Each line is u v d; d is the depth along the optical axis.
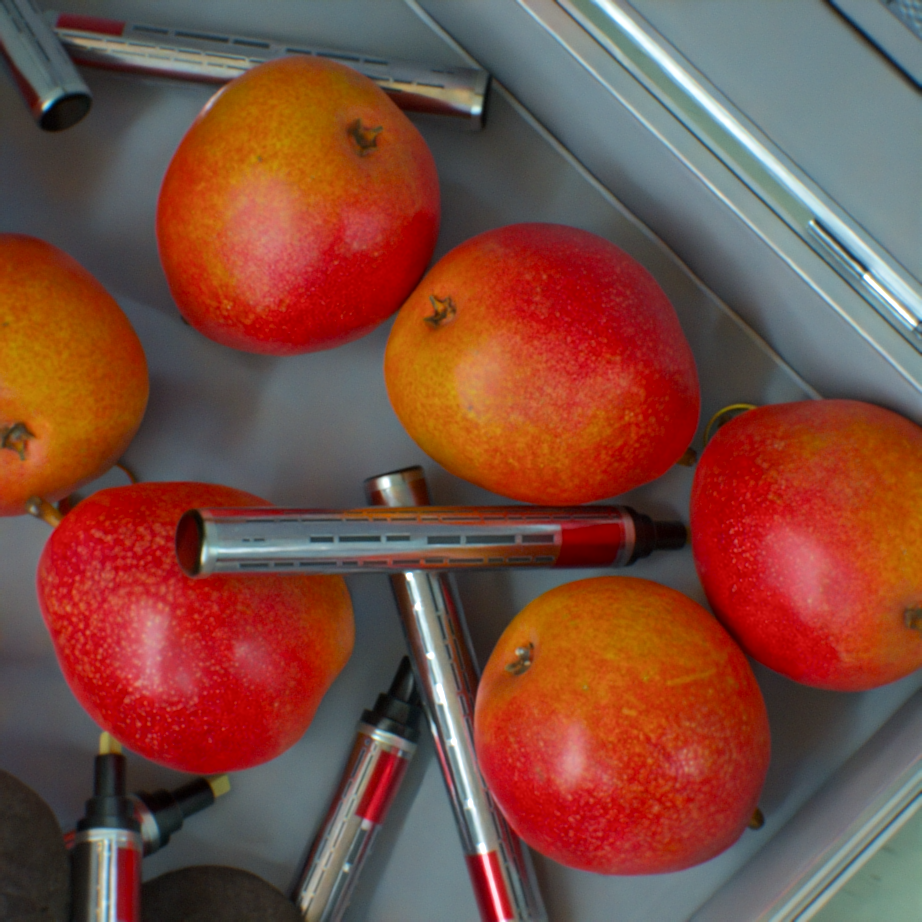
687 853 0.613
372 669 0.668
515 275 0.614
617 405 0.614
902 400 0.629
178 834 0.663
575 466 0.621
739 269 0.649
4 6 0.664
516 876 0.641
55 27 0.679
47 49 0.660
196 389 0.680
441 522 0.619
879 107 0.610
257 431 0.678
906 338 0.617
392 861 0.660
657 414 0.624
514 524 0.630
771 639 0.612
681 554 0.670
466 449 0.620
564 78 0.646
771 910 0.597
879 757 0.630
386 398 0.678
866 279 0.617
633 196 0.671
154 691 0.600
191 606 0.596
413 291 0.644
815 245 0.621
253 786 0.664
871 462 0.606
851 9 0.606
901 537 0.598
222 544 0.585
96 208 0.688
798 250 0.620
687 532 0.666
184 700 0.600
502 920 0.641
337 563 0.604
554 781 0.597
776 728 0.663
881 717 0.663
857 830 0.599
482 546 0.624
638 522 0.650
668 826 0.601
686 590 0.668
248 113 0.619
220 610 0.597
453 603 0.645
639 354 0.614
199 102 0.692
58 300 0.618
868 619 0.600
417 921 0.658
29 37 0.660
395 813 0.662
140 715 0.604
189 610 0.596
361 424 0.677
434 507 0.623
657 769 0.593
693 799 0.599
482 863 0.642
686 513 0.671
